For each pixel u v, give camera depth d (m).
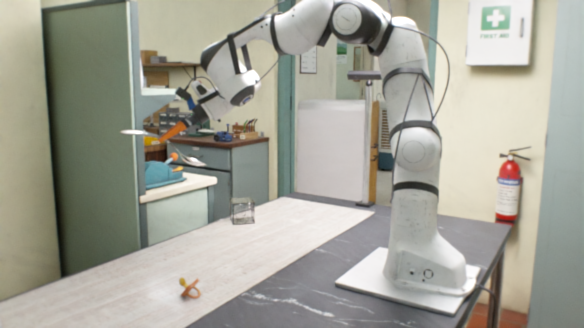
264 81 3.308
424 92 1.065
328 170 3.489
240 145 3.075
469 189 2.640
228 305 1.041
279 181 3.403
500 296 1.637
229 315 0.997
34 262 1.641
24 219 1.598
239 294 1.091
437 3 2.637
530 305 2.095
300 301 1.062
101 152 1.535
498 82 2.483
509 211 2.425
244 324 0.960
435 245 1.105
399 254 1.112
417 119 1.040
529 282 2.530
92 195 1.595
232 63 1.279
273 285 1.144
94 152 1.556
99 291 1.096
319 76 5.097
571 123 1.914
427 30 7.078
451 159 2.673
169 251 1.356
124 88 1.429
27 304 1.027
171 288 1.116
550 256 2.022
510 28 2.305
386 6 6.490
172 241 1.440
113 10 1.409
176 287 1.122
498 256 1.410
